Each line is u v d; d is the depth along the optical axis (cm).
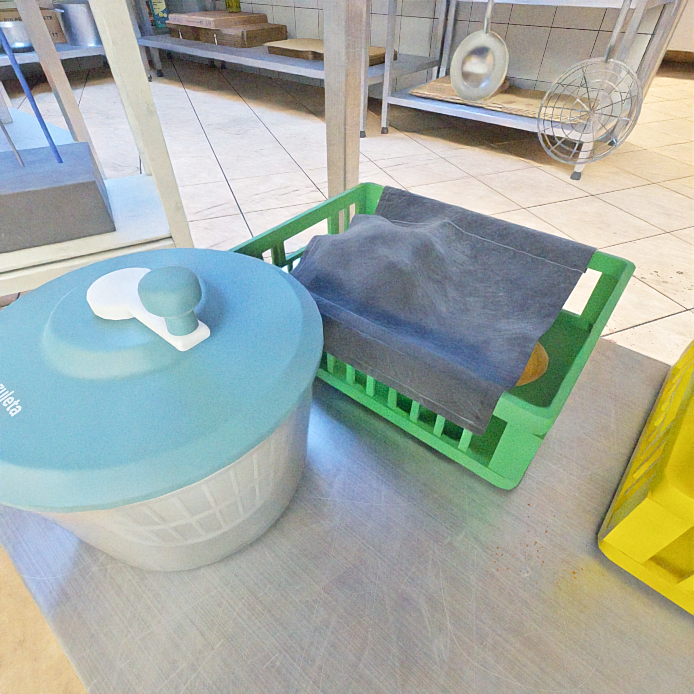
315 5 247.4
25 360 26.3
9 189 71.0
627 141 193.9
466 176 161.9
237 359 26.9
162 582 34.2
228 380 25.7
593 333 39.1
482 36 57.4
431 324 47.9
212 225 130.7
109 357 24.8
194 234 126.3
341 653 30.7
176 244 81.3
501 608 32.9
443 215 58.5
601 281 51.4
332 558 35.6
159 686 29.3
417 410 41.6
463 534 37.1
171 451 22.5
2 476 21.7
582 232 128.5
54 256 74.4
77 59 305.6
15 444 22.5
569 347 53.6
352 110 60.9
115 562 35.3
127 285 27.1
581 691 29.3
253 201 143.9
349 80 57.9
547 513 38.6
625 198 147.2
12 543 36.4
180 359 26.1
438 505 39.1
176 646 31.0
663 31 160.3
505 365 42.8
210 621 32.2
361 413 47.0
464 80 61.7
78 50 252.4
